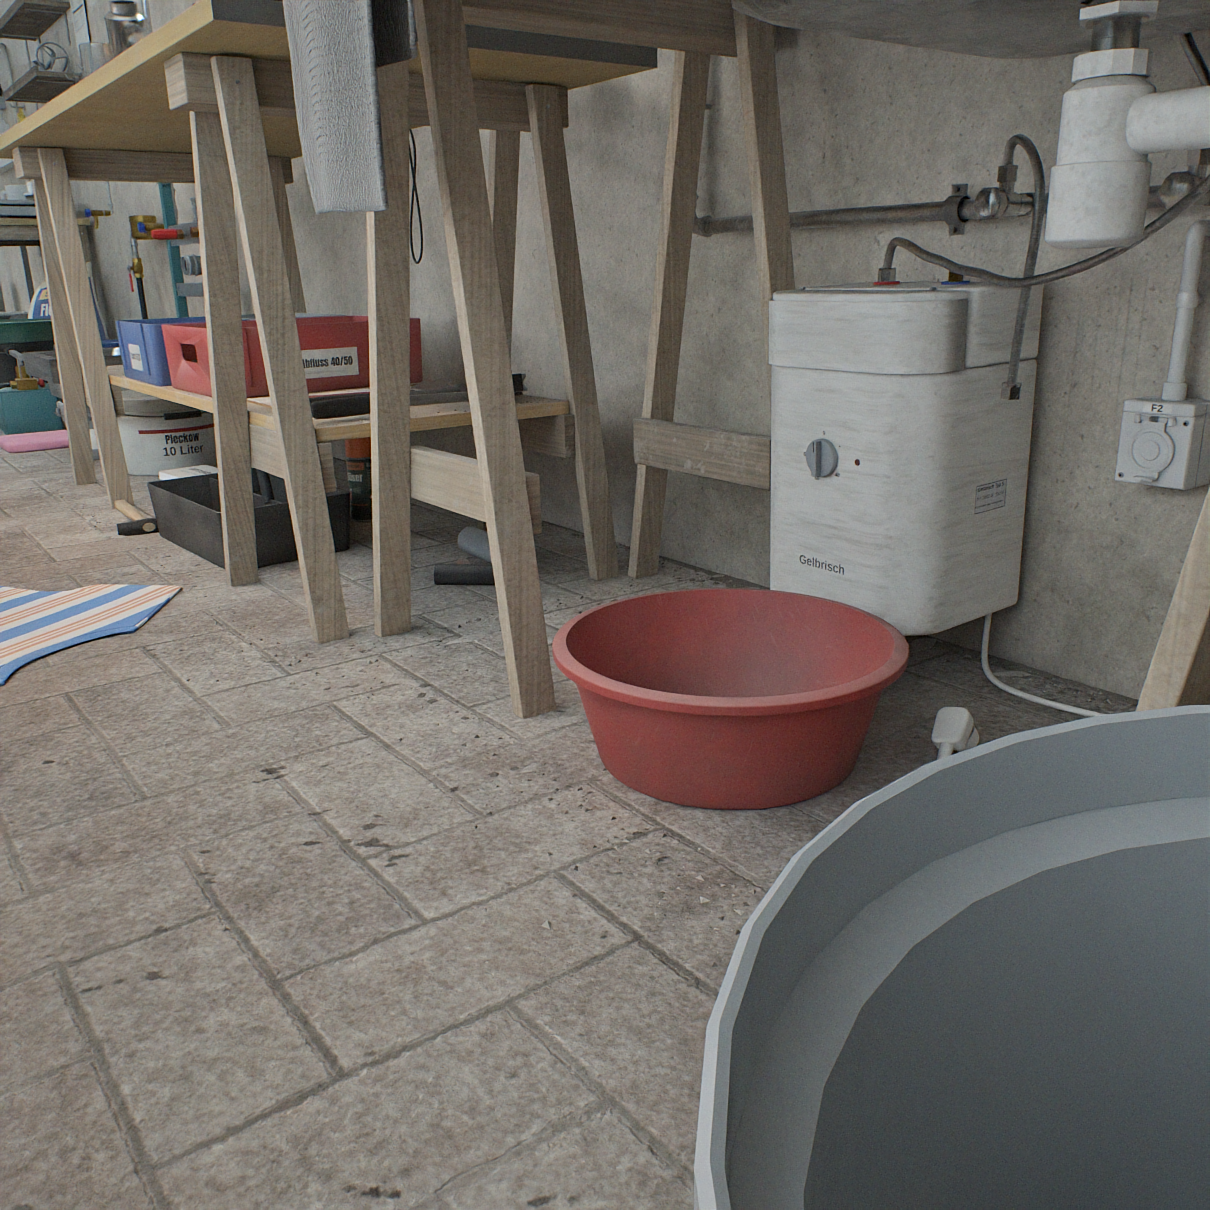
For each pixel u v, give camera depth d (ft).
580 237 6.316
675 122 4.918
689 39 4.486
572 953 2.672
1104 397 3.967
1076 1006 0.926
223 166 5.043
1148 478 3.677
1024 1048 0.912
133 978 2.617
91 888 3.009
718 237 5.404
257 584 5.938
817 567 4.262
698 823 3.281
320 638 4.959
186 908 2.903
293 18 3.534
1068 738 0.896
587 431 5.756
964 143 4.217
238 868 3.093
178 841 3.249
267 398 6.040
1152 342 3.788
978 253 4.263
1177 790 0.943
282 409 4.795
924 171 4.385
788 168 4.953
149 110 6.096
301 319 7.242
